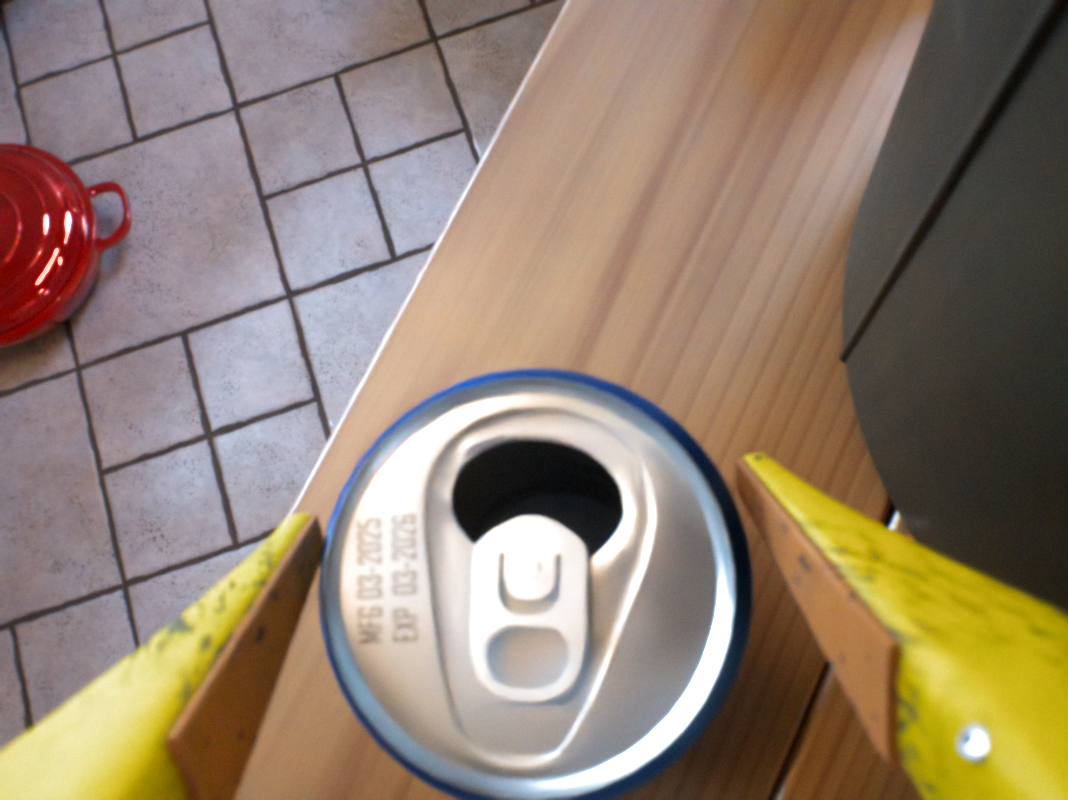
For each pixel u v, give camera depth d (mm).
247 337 1170
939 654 73
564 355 242
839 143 251
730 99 256
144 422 1154
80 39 1293
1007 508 145
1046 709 63
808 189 248
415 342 246
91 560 1118
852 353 219
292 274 1186
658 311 243
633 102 258
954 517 176
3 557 1127
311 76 1252
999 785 61
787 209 247
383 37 1257
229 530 1115
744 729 218
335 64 1253
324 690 227
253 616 99
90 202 1159
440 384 243
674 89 258
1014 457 132
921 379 163
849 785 213
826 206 247
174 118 1252
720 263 245
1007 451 134
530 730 110
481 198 255
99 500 1135
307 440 1133
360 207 1201
